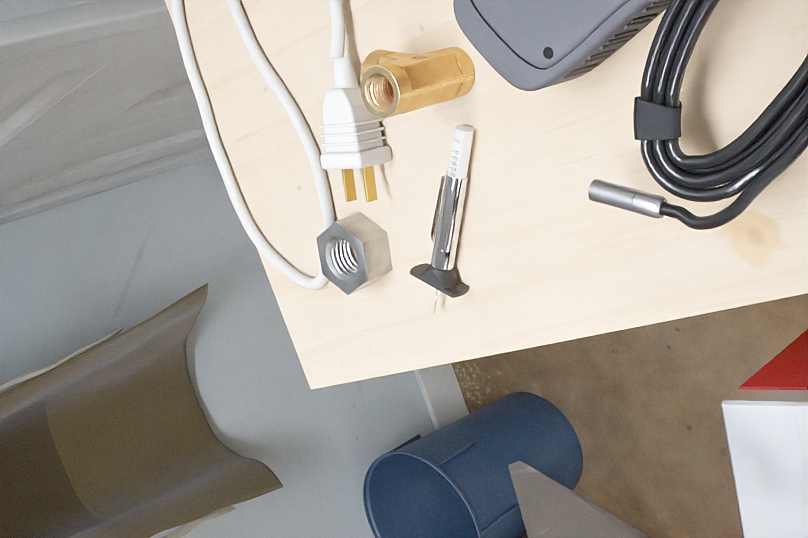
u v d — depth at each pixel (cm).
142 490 155.7
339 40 46.0
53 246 156.6
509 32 37.7
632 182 39.7
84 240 160.0
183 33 54.1
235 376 173.5
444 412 199.7
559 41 36.4
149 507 147.9
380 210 49.3
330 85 48.8
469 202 45.5
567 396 185.9
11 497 146.7
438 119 45.1
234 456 163.2
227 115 54.6
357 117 46.3
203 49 54.2
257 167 54.3
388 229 49.4
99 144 127.7
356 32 46.6
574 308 43.6
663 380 170.9
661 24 33.5
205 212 174.5
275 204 54.3
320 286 53.3
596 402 181.9
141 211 166.9
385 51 42.7
